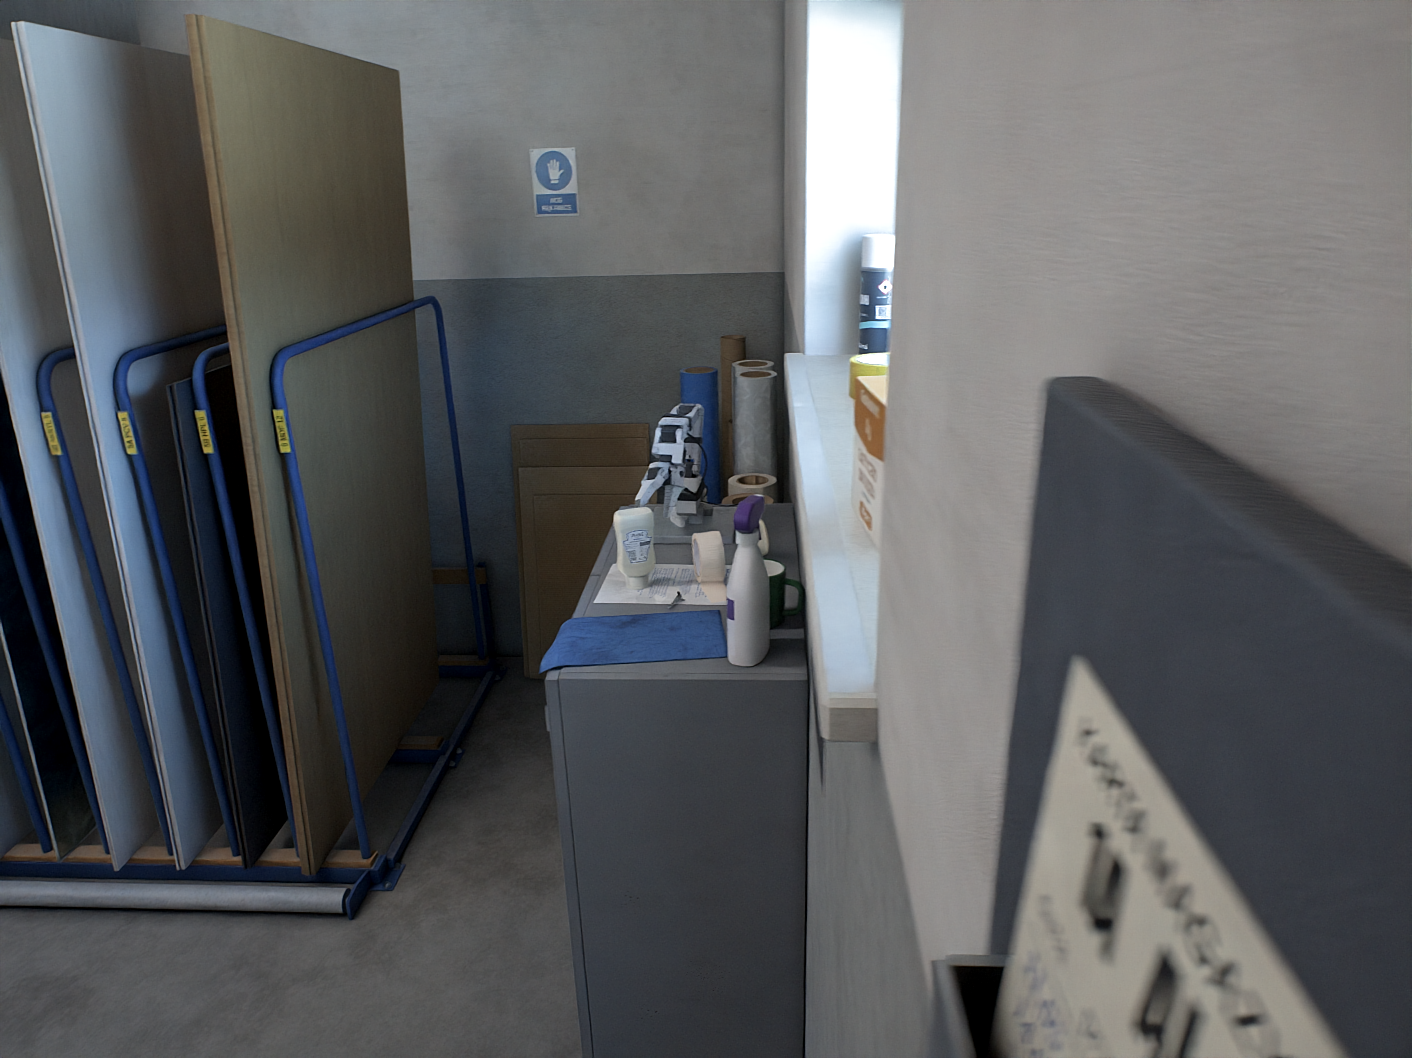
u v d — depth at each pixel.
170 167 2.238
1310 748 0.090
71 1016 2.134
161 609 2.309
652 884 1.545
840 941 0.829
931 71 0.358
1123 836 0.133
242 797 2.407
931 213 0.360
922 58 0.378
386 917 2.395
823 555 0.748
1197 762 0.113
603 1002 1.643
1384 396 0.097
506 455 3.406
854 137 1.448
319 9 2.924
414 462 2.992
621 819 1.502
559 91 2.966
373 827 2.732
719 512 2.044
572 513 3.388
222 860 2.513
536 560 3.435
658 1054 1.679
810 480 0.931
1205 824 0.111
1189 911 0.113
